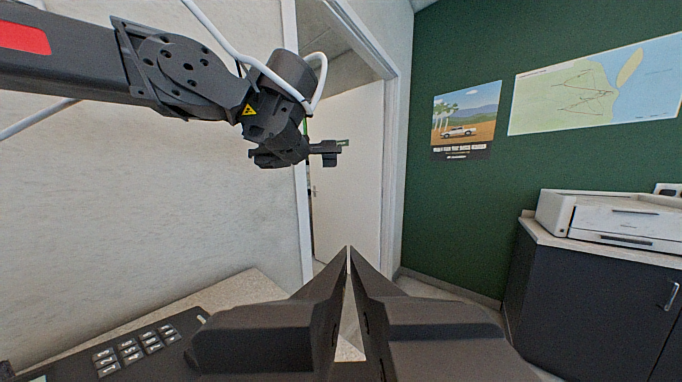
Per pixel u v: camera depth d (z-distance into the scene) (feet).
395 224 5.103
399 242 5.617
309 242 2.301
